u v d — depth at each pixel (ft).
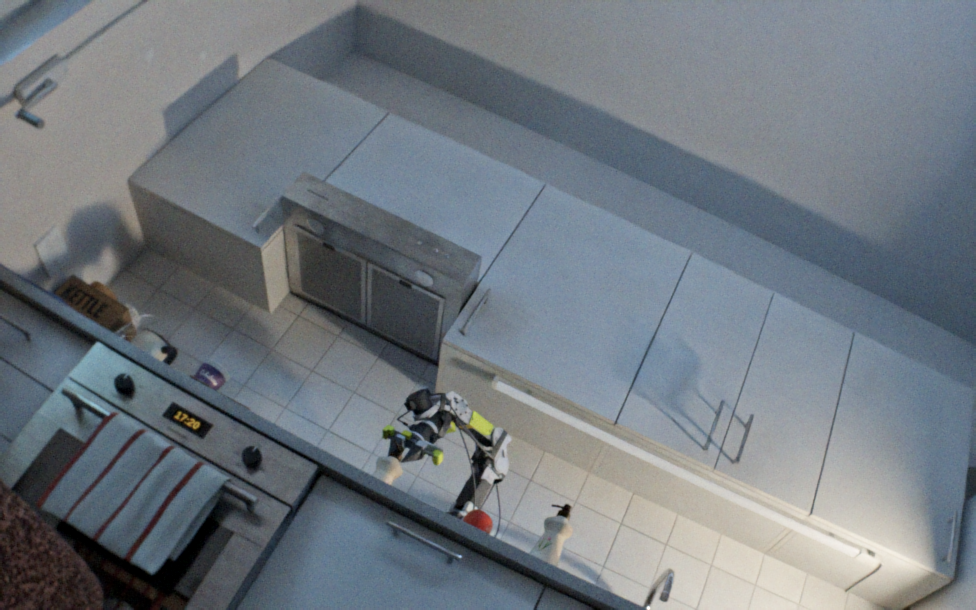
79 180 6.640
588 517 7.848
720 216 10.750
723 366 7.982
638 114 10.008
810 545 7.690
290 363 7.893
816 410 7.982
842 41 8.363
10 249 6.107
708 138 9.908
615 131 10.326
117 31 6.241
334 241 7.415
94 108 6.414
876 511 7.490
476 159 8.687
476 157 8.704
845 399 8.162
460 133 10.404
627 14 9.028
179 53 7.227
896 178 9.356
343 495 5.408
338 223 7.193
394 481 7.514
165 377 5.364
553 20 9.414
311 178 7.394
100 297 6.942
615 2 8.964
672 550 7.882
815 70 8.729
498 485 7.784
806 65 8.724
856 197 9.760
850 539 7.370
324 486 5.404
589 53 9.591
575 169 10.577
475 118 10.639
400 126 8.676
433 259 7.242
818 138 9.353
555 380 7.376
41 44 5.462
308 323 8.204
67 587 2.780
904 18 7.923
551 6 9.279
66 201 6.584
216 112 8.103
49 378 5.214
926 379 8.630
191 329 7.780
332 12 9.706
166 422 5.180
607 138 10.454
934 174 9.126
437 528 5.422
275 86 8.539
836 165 9.533
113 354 5.329
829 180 9.724
